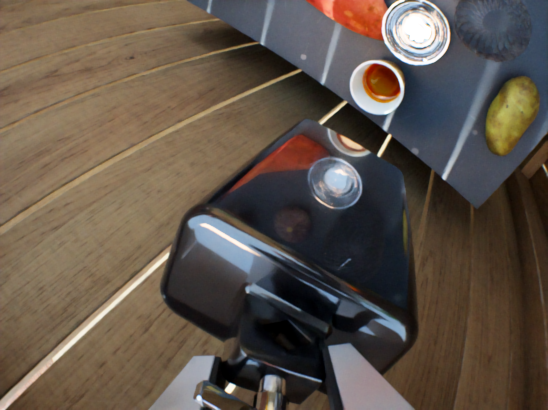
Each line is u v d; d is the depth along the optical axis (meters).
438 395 0.300
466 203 0.617
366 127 0.619
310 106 0.574
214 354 0.248
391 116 0.456
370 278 0.120
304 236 0.125
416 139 0.453
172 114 0.409
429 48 0.360
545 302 0.444
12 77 0.331
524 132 0.373
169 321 0.250
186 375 0.099
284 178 0.156
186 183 0.347
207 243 0.118
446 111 0.416
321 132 0.240
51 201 0.265
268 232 0.118
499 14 0.323
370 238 0.144
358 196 0.175
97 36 0.459
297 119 0.525
